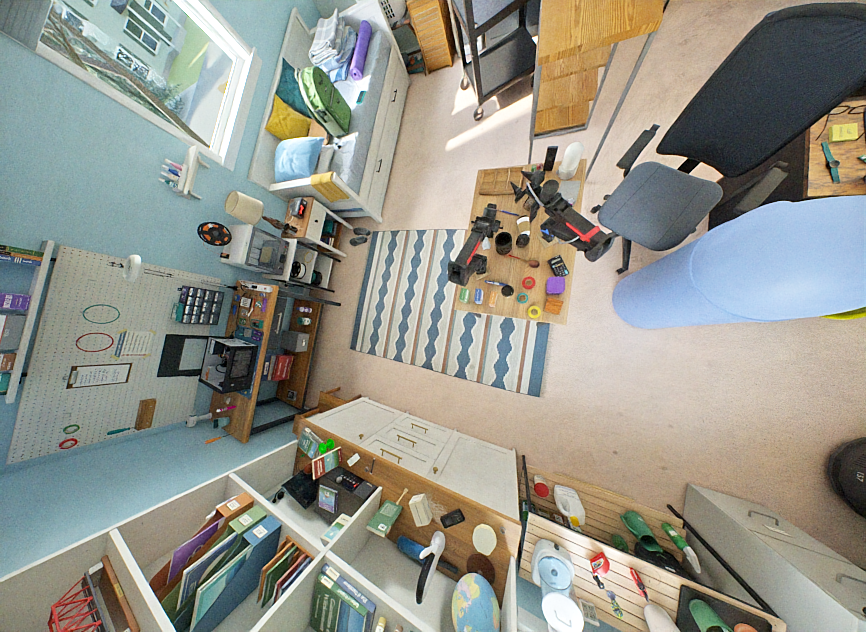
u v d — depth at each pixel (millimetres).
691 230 1074
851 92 630
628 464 1417
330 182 1774
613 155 1657
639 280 1235
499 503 1080
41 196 1102
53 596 655
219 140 1801
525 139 1938
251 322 1769
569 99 1587
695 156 1042
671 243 1112
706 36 1508
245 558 798
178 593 750
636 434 1420
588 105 1707
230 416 1792
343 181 1873
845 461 1018
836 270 545
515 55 1861
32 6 987
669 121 1541
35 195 1087
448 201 2161
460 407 1885
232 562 761
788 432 1164
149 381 1561
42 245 1112
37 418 1168
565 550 995
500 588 939
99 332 1327
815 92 686
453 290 2028
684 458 1316
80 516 992
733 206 1195
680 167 1156
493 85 1907
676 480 1318
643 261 1514
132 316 1445
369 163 2117
